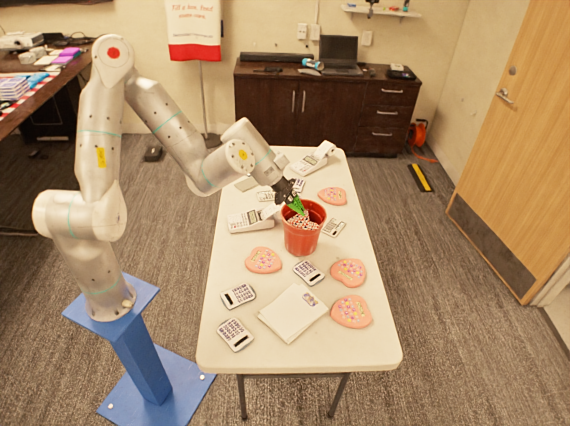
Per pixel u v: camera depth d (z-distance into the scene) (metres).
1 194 2.609
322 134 3.052
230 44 2.912
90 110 0.805
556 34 1.615
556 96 1.679
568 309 2.069
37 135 3.131
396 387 1.682
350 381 1.697
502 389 1.683
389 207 2.734
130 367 1.328
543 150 1.804
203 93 3.029
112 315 1.050
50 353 1.697
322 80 2.736
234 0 2.688
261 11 2.752
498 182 2.146
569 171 1.672
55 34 2.677
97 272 0.941
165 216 2.520
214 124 3.394
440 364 1.780
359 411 1.590
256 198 1.548
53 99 2.919
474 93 2.719
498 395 1.659
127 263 2.175
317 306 1.119
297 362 0.998
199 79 3.098
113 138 0.839
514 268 2.098
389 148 3.169
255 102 2.835
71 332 1.795
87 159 0.810
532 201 1.917
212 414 1.546
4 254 2.159
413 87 2.795
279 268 1.247
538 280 1.934
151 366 1.371
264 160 1.018
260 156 1.011
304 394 1.639
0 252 2.169
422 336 1.901
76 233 0.825
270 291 1.180
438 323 1.968
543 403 1.628
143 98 0.903
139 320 1.205
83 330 1.810
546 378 1.728
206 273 2.154
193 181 1.016
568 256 1.794
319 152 1.760
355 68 2.829
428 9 2.772
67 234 0.831
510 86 1.949
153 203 2.621
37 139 3.154
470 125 2.787
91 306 1.034
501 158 2.097
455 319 1.992
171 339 1.812
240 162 0.933
